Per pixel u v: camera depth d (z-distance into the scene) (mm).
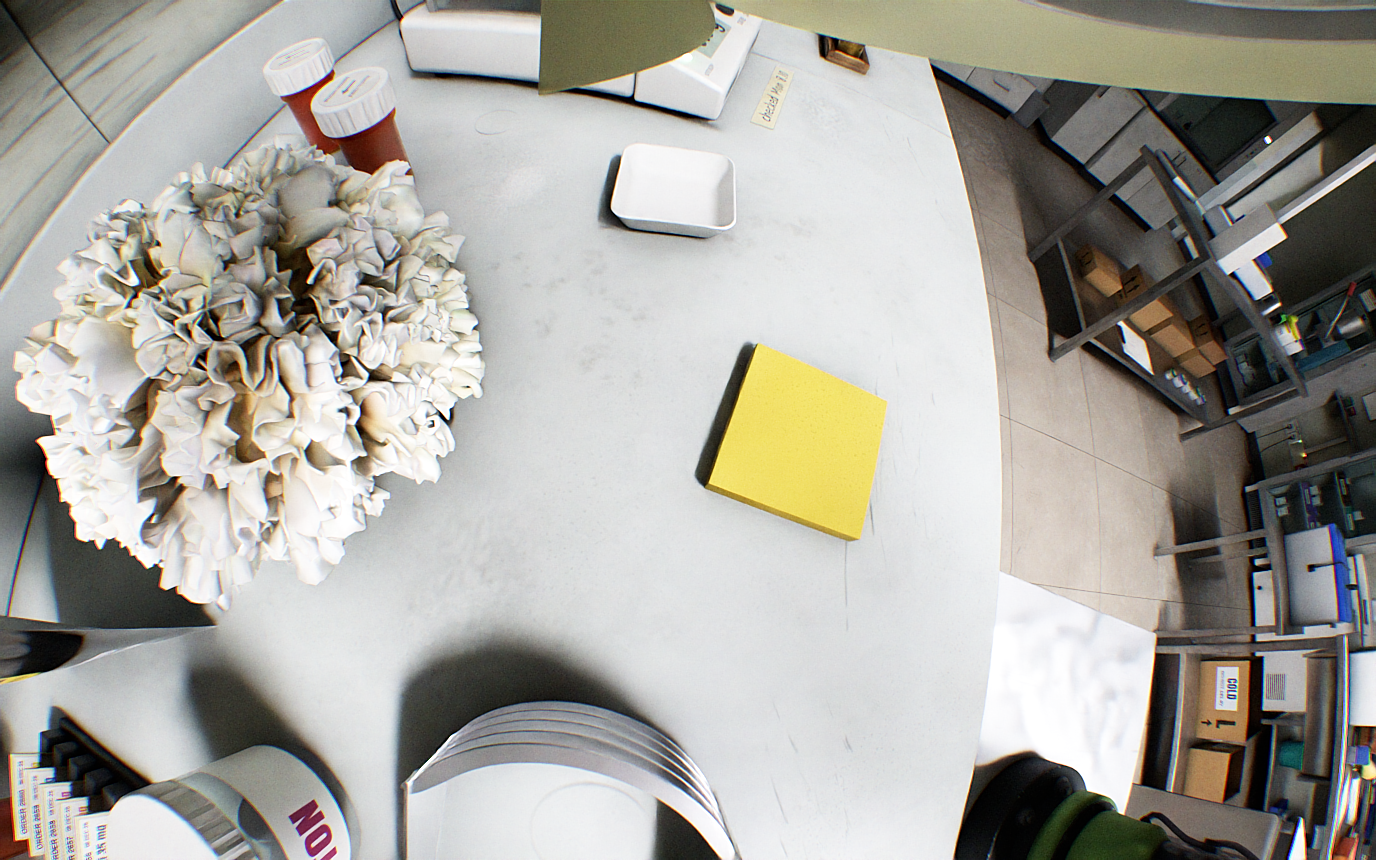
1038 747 361
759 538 200
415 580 155
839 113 337
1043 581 1321
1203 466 1980
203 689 102
